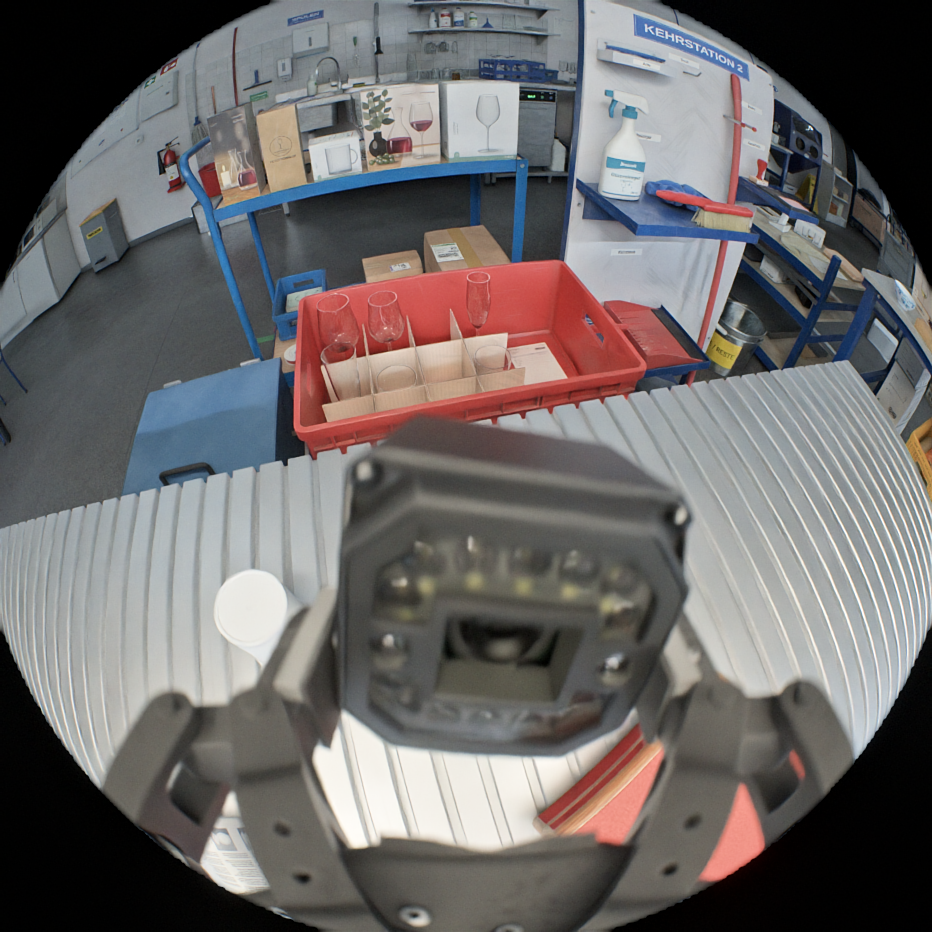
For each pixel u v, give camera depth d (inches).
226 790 2.52
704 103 28.24
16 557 15.28
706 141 32.07
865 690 11.33
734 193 34.58
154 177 102.97
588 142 31.87
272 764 2.16
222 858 7.22
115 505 18.04
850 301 94.49
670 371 42.57
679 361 42.61
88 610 14.75
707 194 37.46
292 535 17.34
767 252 58.87
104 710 11.68
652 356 41.09
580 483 3.17
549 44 100.81
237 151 33.12
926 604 12.52
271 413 34.04
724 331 61.81
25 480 56.00
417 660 3.07
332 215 110.34
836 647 13.22
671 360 42.20
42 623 13.34
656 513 3.25
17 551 15.54
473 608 2.92
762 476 18.82
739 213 29.04
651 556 2.82
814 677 12.60
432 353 36.61
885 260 70.12
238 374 37.12
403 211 109.19
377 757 12.27
